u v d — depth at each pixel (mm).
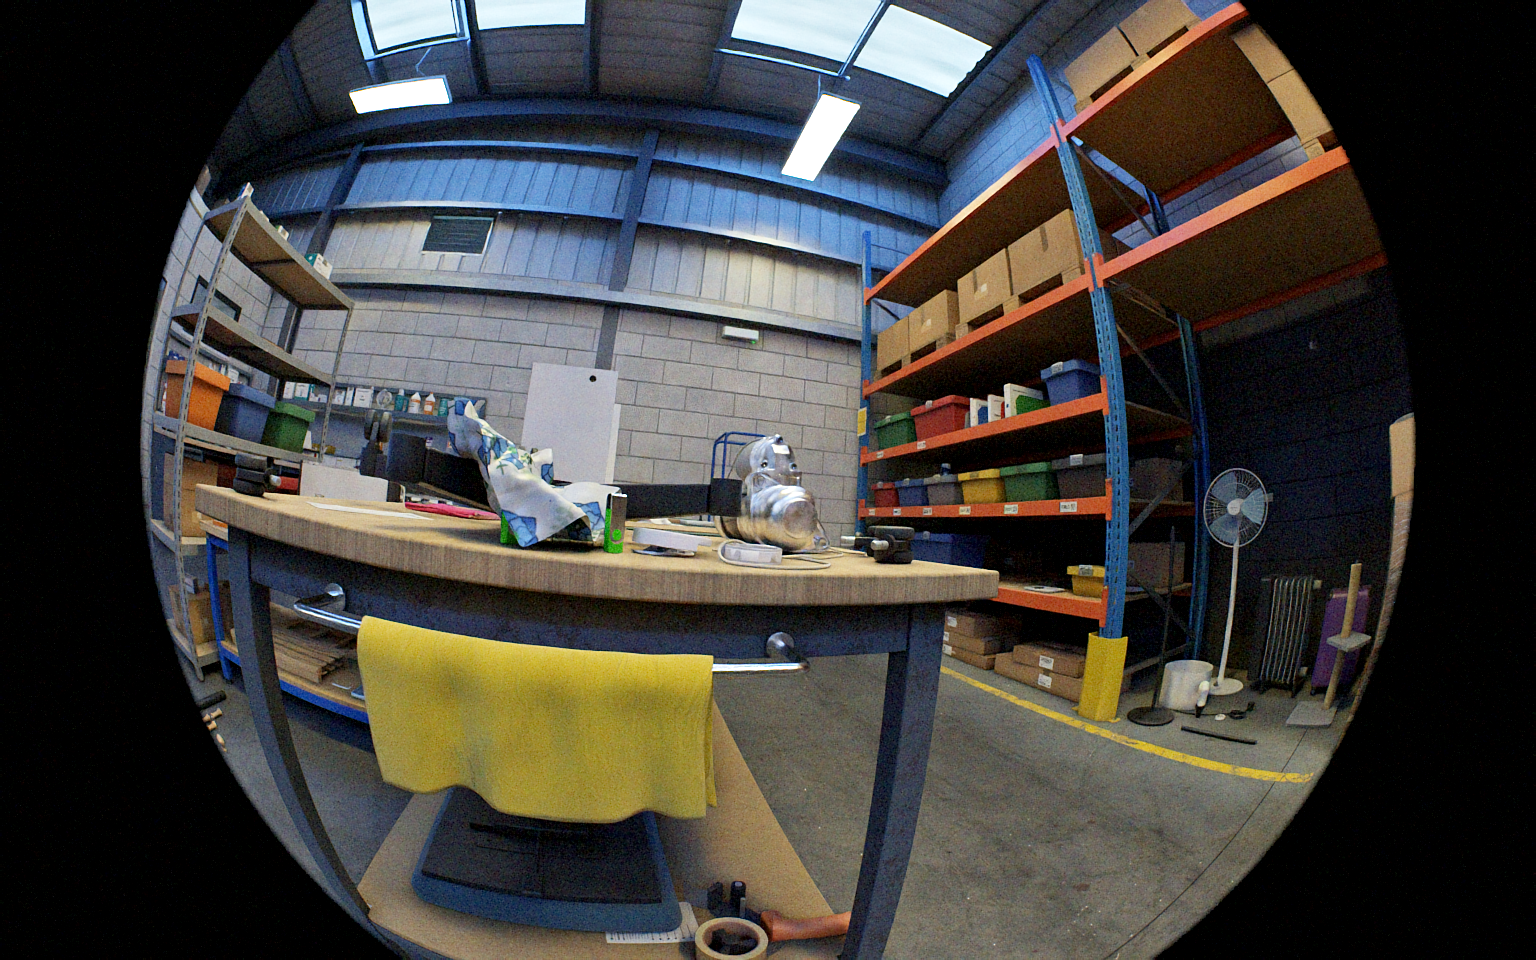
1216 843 545
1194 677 1565
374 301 3591
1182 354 2603
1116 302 2343
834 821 1152
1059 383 2470
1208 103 1505
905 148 5431
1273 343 1864
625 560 403
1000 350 3344
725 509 552
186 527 740
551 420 1017
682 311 4420
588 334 4207
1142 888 544
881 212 5531
